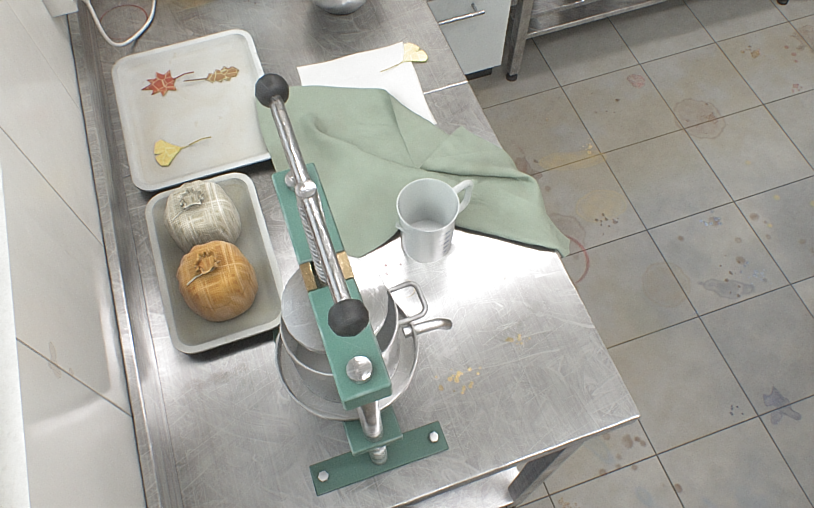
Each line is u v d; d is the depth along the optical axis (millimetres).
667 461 1687
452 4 1877
